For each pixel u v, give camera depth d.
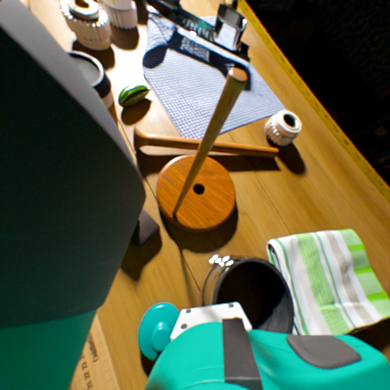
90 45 0.334
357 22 1.131
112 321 0.207
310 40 1.851
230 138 0.361
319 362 0.071
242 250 0.282
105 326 0.204
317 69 1.883
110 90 0.209
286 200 0.344
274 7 2.365
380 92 1.131
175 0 0.464
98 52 0.344
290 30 2.583
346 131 1.617
